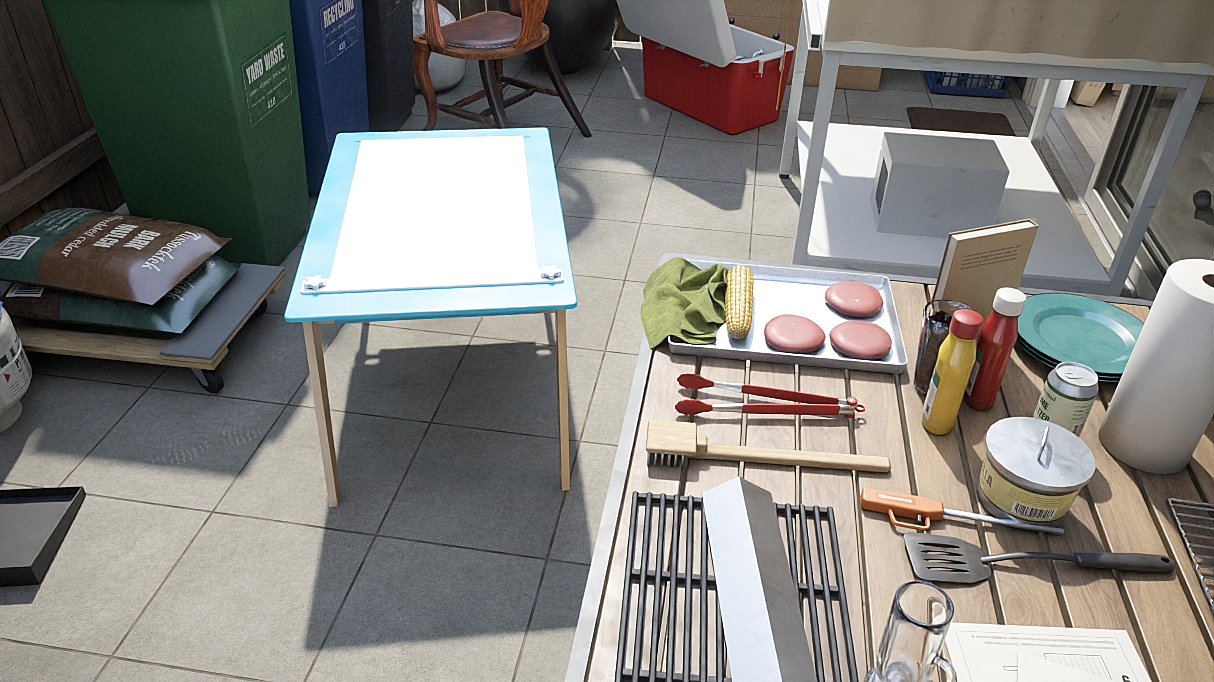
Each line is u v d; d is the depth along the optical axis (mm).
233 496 2212
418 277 2042
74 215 2585
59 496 2194
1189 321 1175
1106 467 1309
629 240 3263
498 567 2054
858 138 3462
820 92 2467
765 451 1296
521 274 2061
